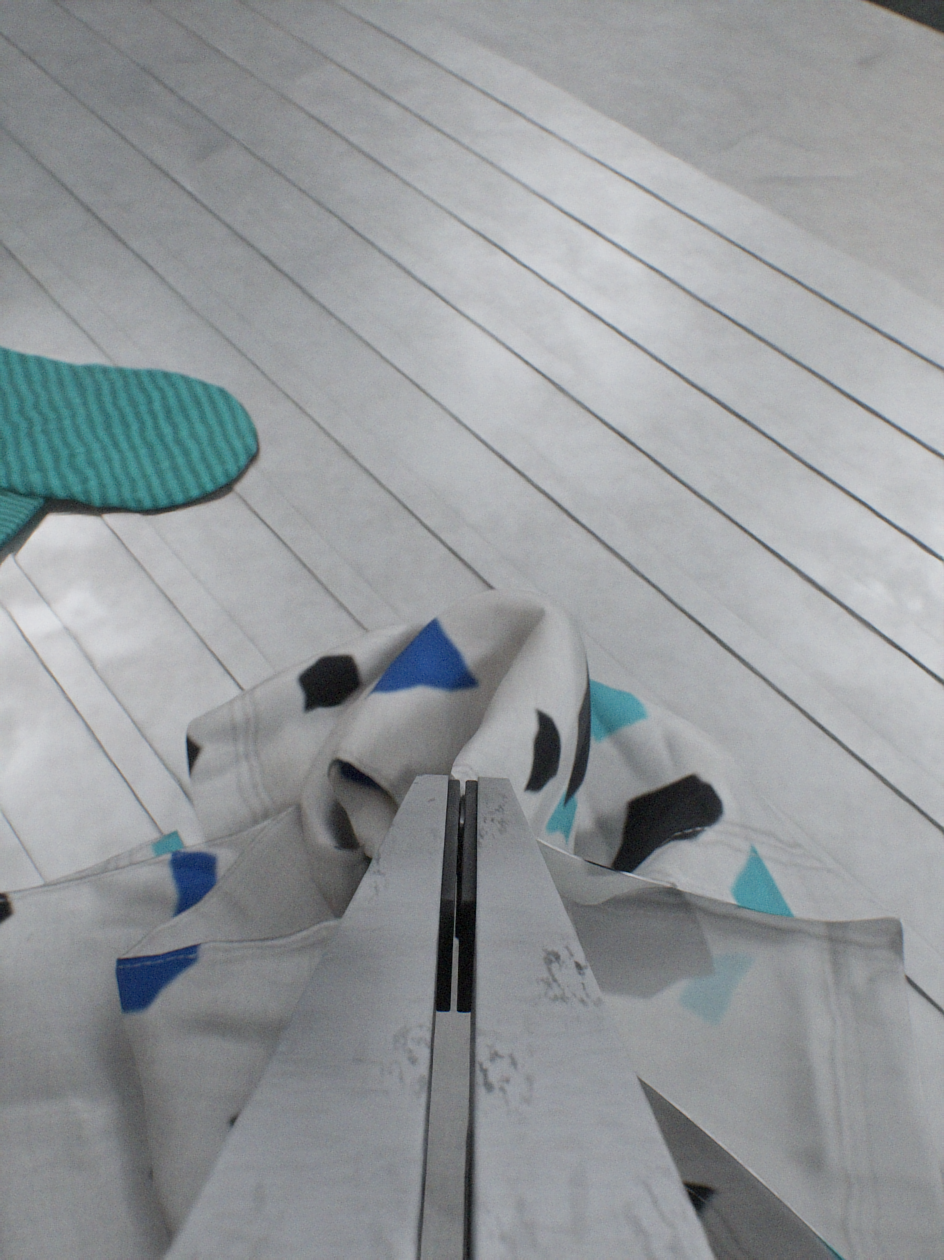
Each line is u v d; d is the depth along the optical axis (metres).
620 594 0.334
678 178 0.487
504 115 0.520
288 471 0.365
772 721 0.306
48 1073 0.235
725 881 0.209
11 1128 0.225
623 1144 0.091
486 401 0.389
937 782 0.293
